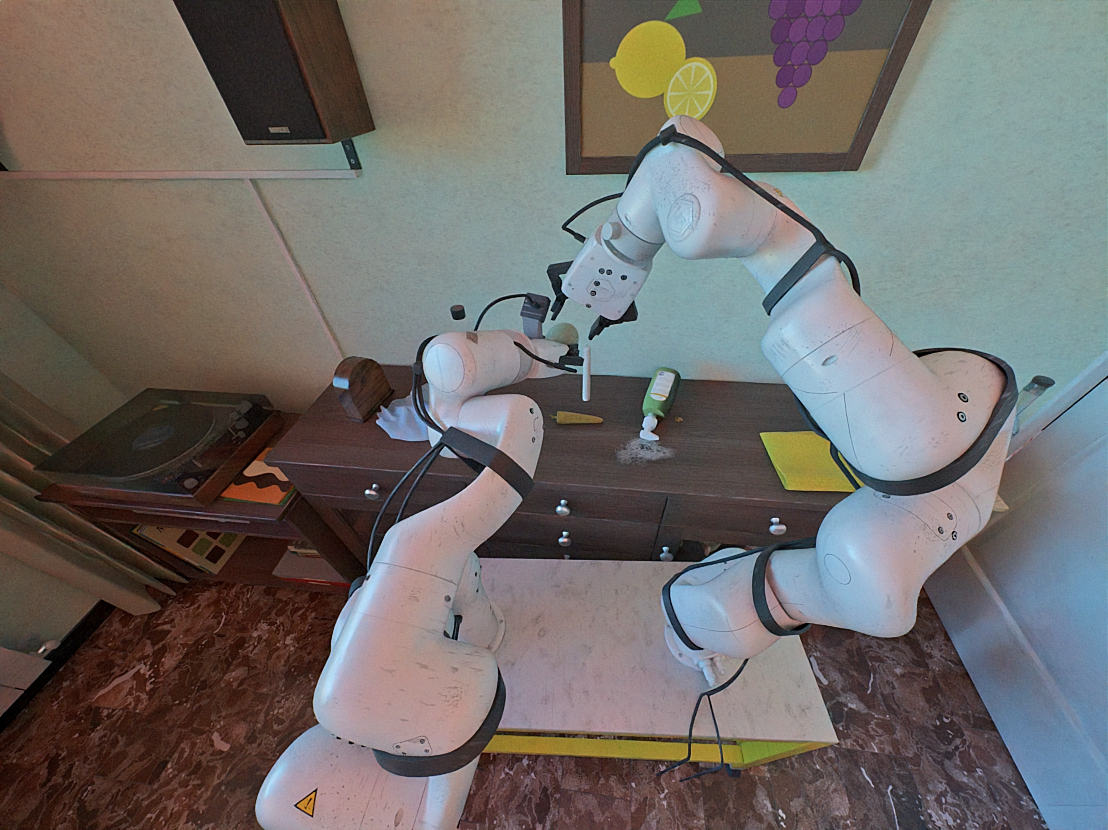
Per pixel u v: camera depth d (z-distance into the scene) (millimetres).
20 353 1242
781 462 876
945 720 1190
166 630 1454
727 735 690
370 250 978
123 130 855
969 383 297
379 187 871
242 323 1193
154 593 1558
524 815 1071
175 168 897
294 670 1344
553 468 897
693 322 1009
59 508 1161
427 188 861
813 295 324
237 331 1218
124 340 1305
